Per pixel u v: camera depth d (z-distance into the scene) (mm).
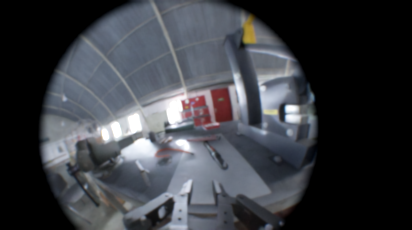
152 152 568
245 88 312
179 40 1622
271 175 136
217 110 3370
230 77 2271
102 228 412
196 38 1537
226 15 799
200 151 419
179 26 1250
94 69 1882
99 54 1478
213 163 292
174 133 1069
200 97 2839
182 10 849
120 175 328
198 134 756
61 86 1604
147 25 1151
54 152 2667
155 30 1319
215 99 3251
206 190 185
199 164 312
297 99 84
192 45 1721
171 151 515
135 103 3539
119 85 2829
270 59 1339
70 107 3166
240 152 300
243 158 256
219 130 713
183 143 612
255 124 347
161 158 446
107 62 1767
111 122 5214
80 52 1048
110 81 2581
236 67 309
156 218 54
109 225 477
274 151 194
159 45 1732
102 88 2778
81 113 4039
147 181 243
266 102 206
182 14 951
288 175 102
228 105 3164
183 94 3332
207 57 1969
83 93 2690
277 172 132
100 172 325
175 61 2081
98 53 1432
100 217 545
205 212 128
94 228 373
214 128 832
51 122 2585
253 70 266
